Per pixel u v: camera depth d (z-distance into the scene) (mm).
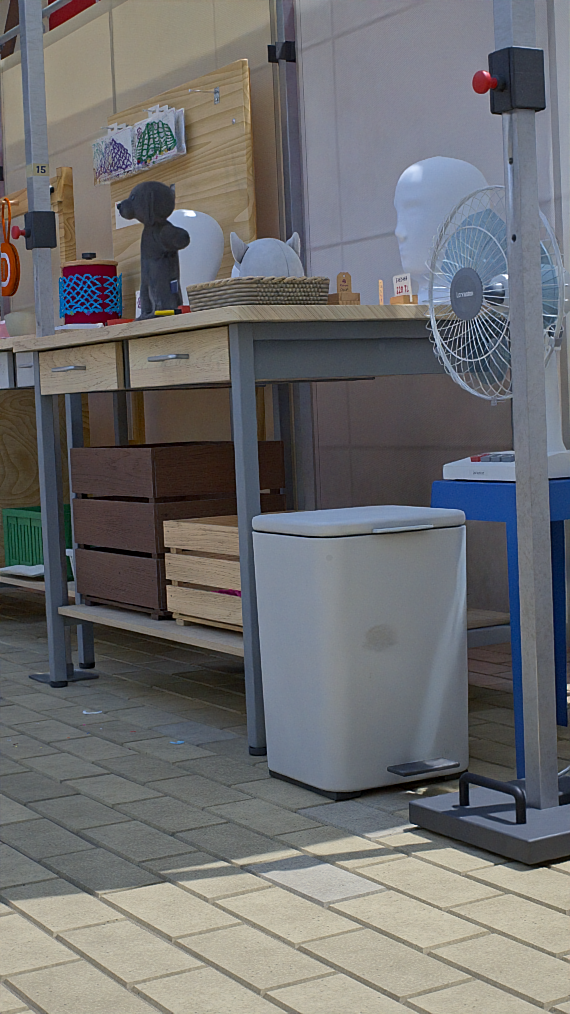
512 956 1646
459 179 2909
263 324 2650
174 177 4120
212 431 4249
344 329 2731
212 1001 1558
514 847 1967
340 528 2299
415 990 1564
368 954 1673
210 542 2881
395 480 3520
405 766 2328
